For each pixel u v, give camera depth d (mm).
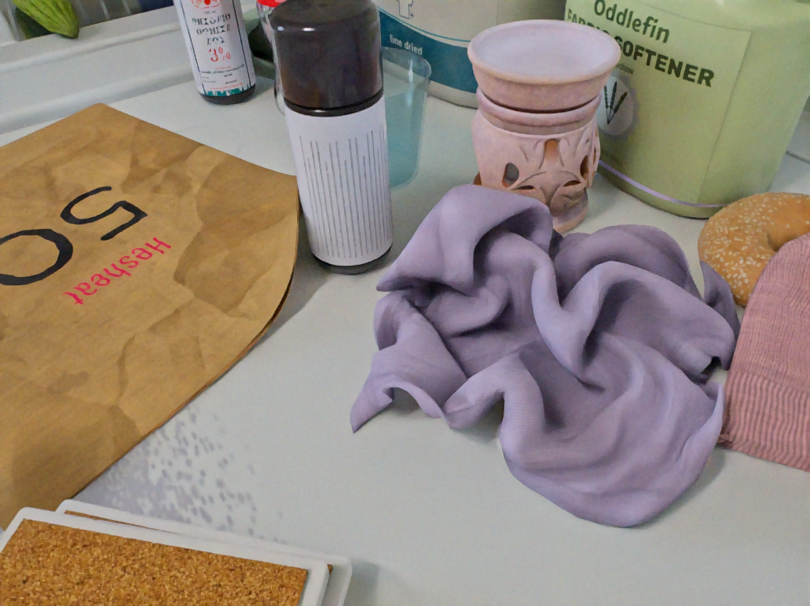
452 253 264
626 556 207
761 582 199
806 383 241
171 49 550
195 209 365
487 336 271
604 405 240
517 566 206
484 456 237
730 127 297
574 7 343
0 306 311
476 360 264
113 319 300
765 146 308
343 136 261
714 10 272
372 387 251
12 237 353
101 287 318
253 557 184
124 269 327
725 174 313
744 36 270
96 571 181
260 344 285
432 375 236
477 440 242
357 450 242
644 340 264
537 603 198
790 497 219
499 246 271
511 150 301
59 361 281
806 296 253
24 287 320
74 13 567
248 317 293
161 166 401
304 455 241
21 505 228
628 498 212
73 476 237
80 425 254
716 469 229
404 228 344
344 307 300
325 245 302
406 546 213
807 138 393
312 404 259
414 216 352
